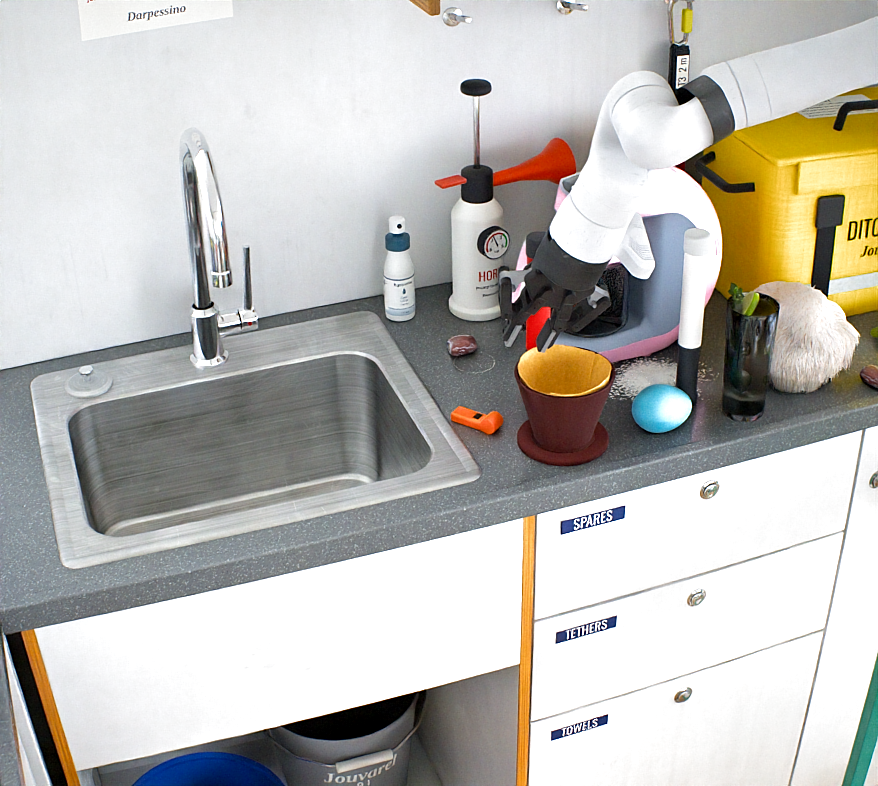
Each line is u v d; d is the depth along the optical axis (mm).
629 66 1894
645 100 1271
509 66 1830
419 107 1815
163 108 1688
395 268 1830
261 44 1692
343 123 1788
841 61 1242
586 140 1931
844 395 1682
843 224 1773
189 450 1787
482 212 1796
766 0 1915
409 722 2074
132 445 1754
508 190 1928
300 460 1853
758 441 1588
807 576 1770
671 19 1840
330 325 1864
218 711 1520
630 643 1705
